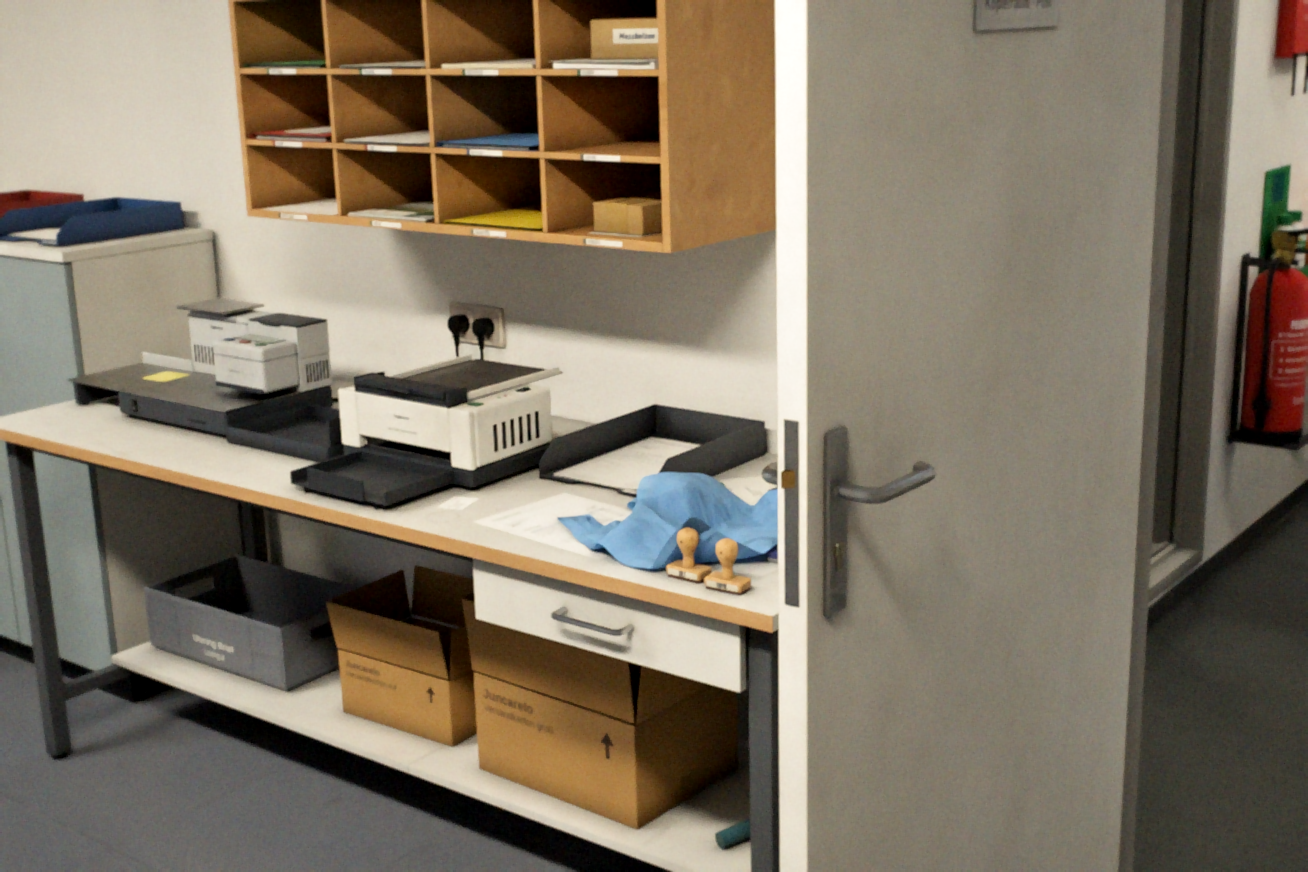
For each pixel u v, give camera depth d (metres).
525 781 3.024
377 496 2.742
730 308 2.998
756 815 2.355
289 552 3.981
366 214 3.051
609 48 2.696
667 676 2.838
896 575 1.989
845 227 1.786
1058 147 2.162
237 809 3.347
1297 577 4.502
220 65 3.736
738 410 3.038
